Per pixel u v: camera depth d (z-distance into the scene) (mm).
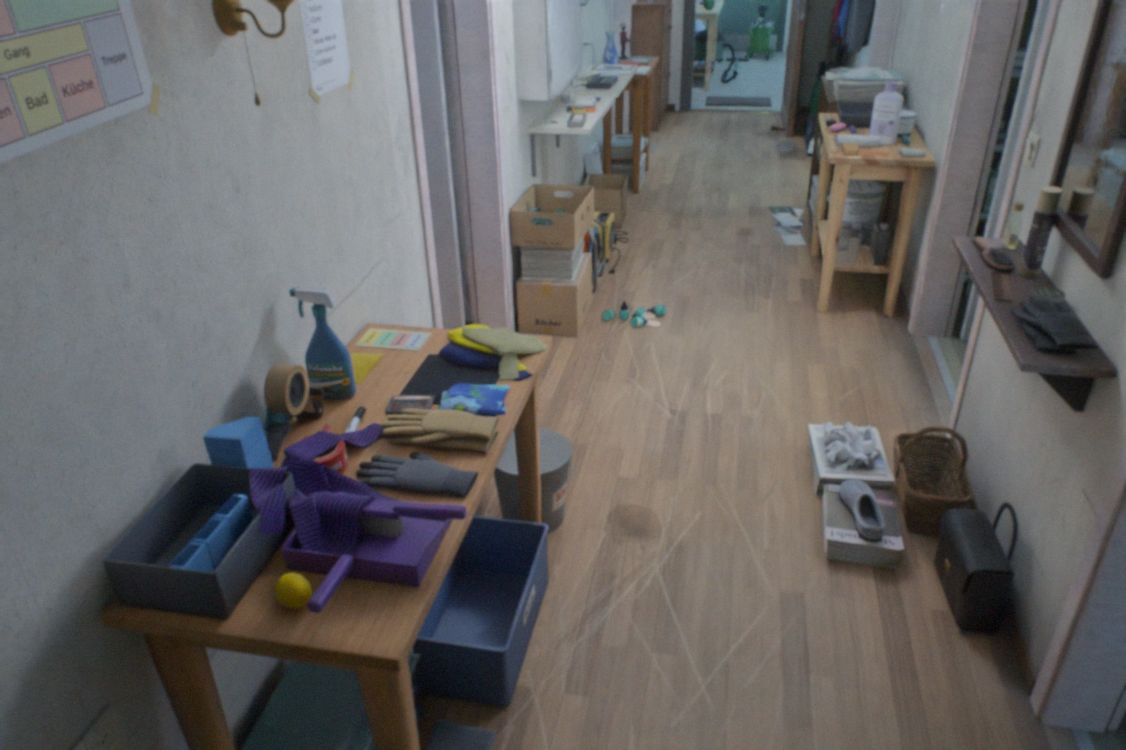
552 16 3529
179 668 1466
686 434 3167
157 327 1480
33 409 1228
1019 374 2399
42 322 1231
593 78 4673
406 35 2414
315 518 1499
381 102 2313
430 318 2831
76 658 1353
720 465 2990
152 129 1427
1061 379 1925
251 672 1884
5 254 1159
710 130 7214
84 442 1332
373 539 1522
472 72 3298
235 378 1729
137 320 1429
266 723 1813
